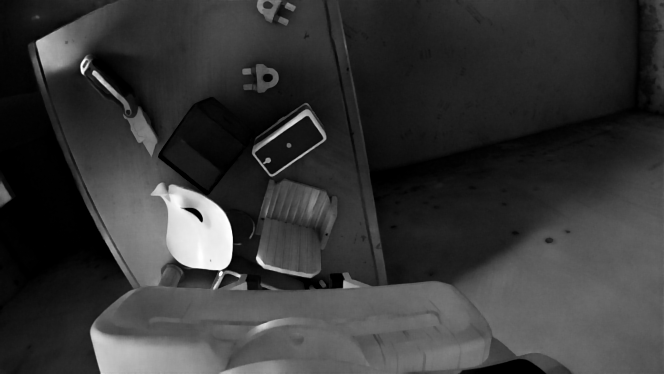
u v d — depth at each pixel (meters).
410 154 1.235
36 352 0.504
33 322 0.614
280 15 0.330
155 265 0.429
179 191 0.342
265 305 0.144
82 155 0.345
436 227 0.806
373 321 0.138
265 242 0.390
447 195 0.956
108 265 0.896
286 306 0.145
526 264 0.593
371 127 1.162
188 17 0.319
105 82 0.302
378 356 0.107
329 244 0.473
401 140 1.205
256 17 0.337
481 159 1.166
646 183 0.726
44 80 0.296
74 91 0.313
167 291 0.146
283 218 0.434
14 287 0.765
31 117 0.461
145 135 0.347
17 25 0.712
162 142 0.367
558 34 1.160
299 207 0.433
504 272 0.591
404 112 1.165
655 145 0.936
